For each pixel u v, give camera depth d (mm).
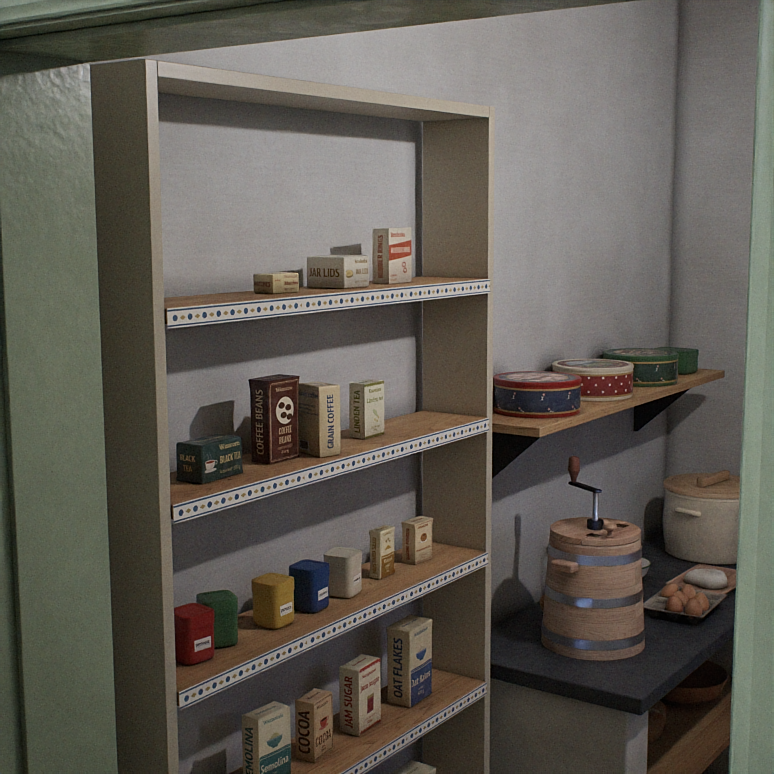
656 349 3478
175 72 1766
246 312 1929
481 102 2833
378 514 2619
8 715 1584
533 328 3136
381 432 2392
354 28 1313
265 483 2002
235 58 2137
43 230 1554
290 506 2366
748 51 3651
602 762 2680
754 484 924
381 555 2435
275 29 1318
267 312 1971
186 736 2173
